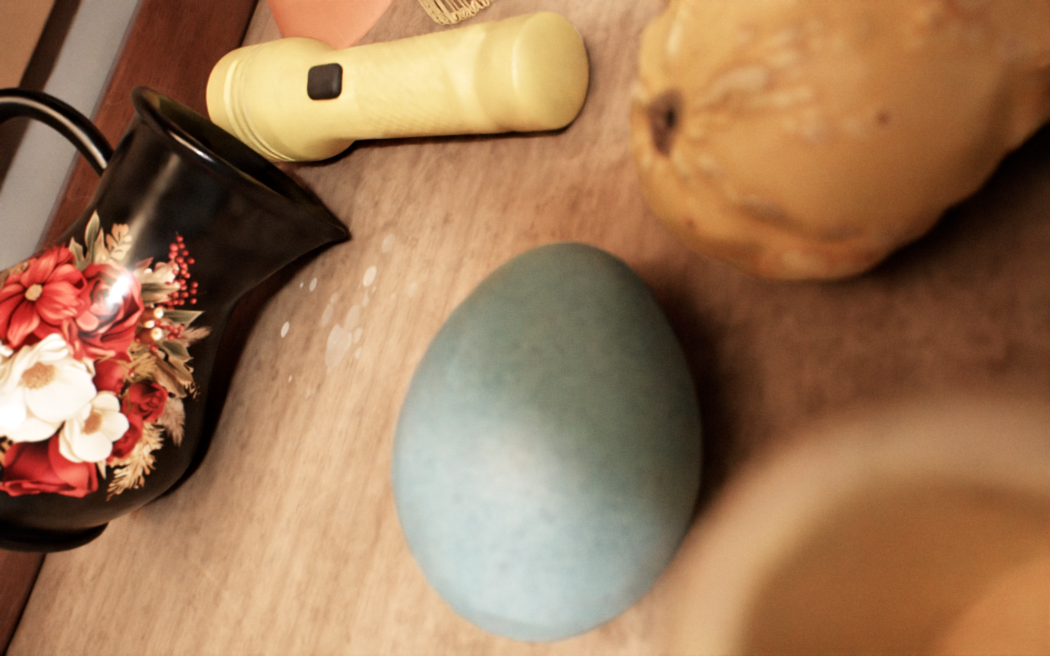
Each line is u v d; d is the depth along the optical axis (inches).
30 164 15.58
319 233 11.27
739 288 6.96
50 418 10.03
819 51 4.37
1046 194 5.57
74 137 10.99
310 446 10.66
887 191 4.54
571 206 8.79
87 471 10.37
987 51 4.40
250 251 10.90
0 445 9.88
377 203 11.63
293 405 11.30
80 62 16.14
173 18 16.64
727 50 4.73
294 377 11.54
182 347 10.98
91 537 11.86
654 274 7.66
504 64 8.49
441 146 10.98
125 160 10.37
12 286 10.45
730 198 4.91
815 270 5.16
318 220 11.12
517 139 9.87
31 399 9.96
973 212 5.86
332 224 11.32
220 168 9.99
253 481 11.32
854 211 4.62
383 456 9.54
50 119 10.94
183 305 10.76
